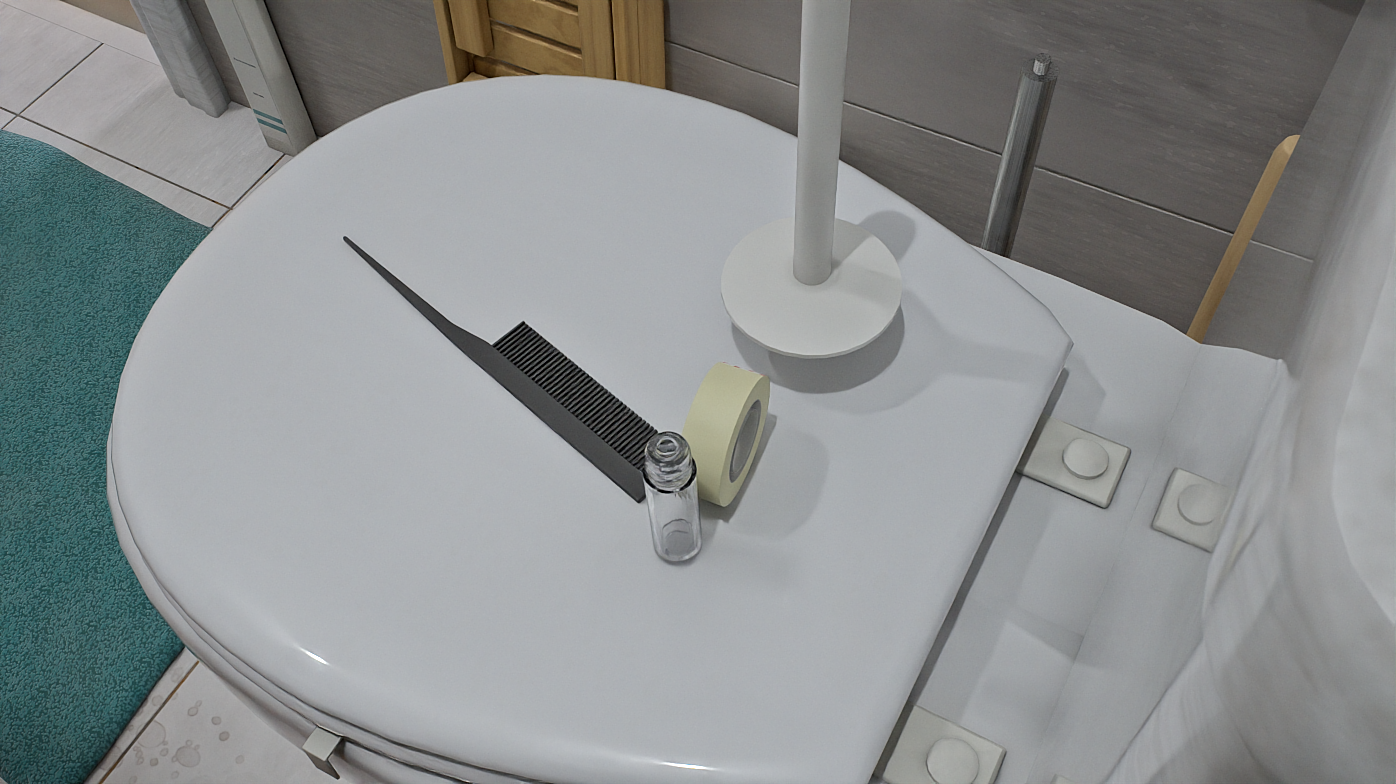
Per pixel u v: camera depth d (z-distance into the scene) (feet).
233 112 4.397
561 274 1.930
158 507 1.729
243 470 1.752
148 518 1.724
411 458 1.750
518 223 1.994
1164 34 2.404
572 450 1.746
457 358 1.846
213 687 3.189
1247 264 1.532
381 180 2.063
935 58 2.724
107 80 4.516
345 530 1.690
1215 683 0.468
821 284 1.710
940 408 1.761
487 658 1.578
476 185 2.046
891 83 2.841
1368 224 0.479
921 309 1.862
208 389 1.835
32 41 4.654
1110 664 0.990
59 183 4.191
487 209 2.015
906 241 1.942
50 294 3.931
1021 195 2.364
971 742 1.612
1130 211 2.776
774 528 1.663
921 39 2.704
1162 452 1.652
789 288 1.710
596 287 1.912
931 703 1.661
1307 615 0.395
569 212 2.003
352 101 4.033
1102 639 1.227
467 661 1.577
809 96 1.438
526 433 1.766
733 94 3.126
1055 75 2.139
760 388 1.623
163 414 1.816
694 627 1.588
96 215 4.102
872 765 1.501
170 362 1.869
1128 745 0.646
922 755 1.605
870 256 1.754
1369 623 0.379
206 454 1.771
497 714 1.538
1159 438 1.880
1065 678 1.674
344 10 3.678
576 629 1.594
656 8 2.927
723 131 2.097
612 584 1.627
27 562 3.394
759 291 1.721
